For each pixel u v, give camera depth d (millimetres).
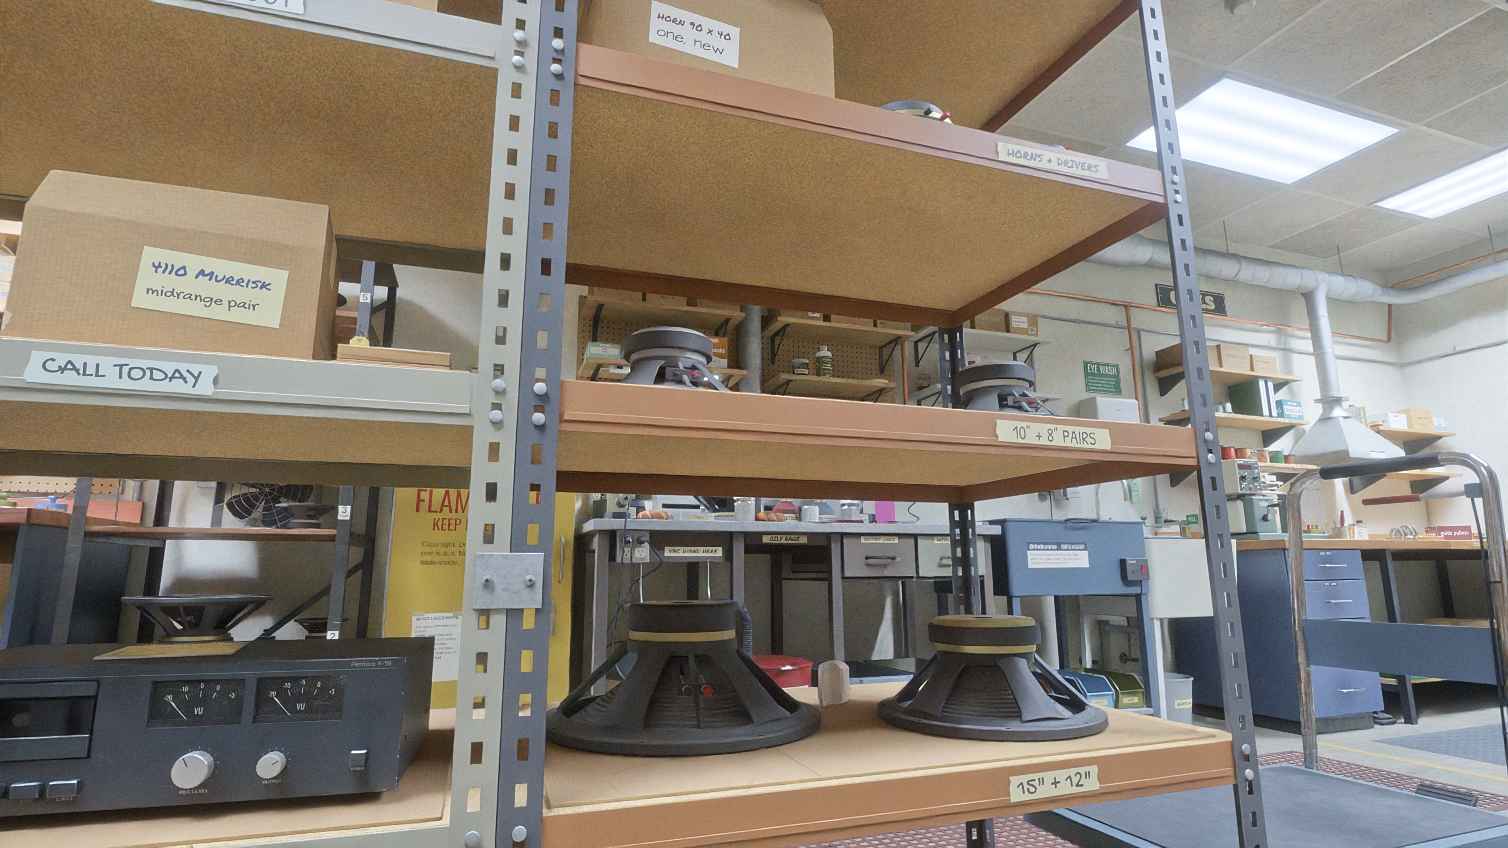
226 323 687
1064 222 1205
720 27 935
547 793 712
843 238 1261
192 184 1068
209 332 680
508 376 718
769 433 799
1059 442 923
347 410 668
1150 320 4321
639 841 682
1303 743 1605
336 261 856
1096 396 3920
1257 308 4648
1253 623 3493
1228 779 916
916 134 940
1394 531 4694
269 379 652
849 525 2655
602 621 2361
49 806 607
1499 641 1313
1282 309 4725
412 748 786
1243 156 3689
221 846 583
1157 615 3210
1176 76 3096
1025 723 930
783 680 2552
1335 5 2696
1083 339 4125
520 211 751
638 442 1007
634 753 851
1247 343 4526
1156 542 3254
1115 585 3061
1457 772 2634
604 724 896
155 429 899
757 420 797
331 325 862
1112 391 4120
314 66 821
